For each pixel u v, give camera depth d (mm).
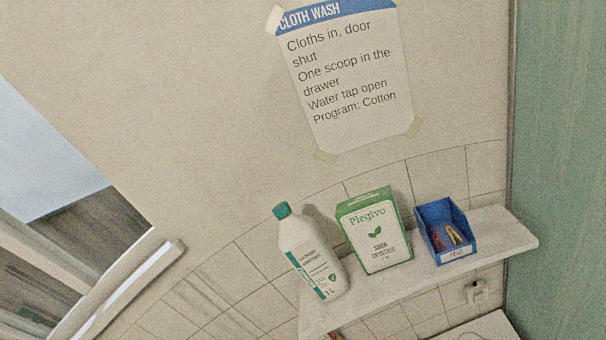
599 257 433
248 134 220
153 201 165
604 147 292
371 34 197
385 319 825
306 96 232
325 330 449
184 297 325
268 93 191
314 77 214
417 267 514
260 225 361
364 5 152
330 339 697
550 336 795
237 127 199
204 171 208
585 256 470
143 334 276
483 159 519
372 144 374
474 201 616
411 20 202
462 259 522
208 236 292
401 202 519
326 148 330
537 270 689
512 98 389
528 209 582
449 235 550
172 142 135
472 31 251
